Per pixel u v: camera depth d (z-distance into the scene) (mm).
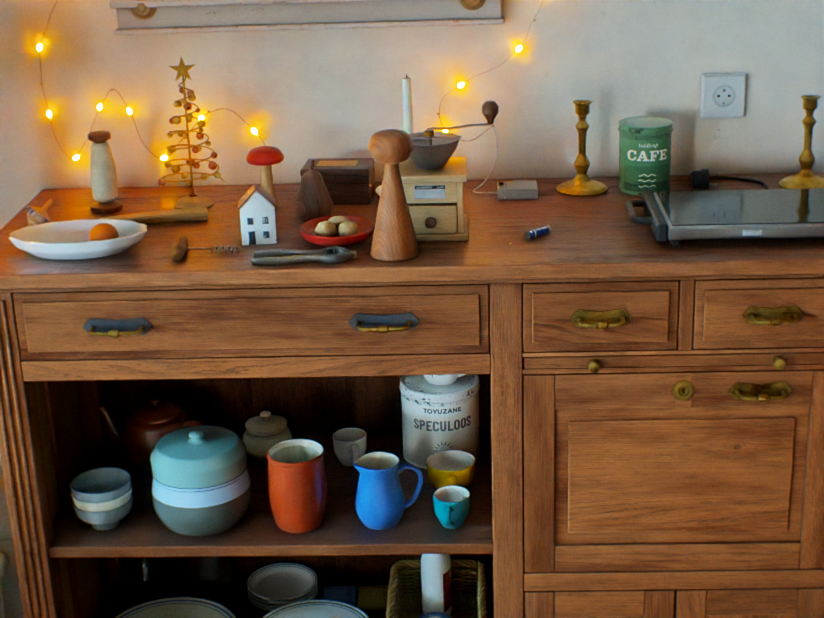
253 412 2793
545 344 2236
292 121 2629
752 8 2529
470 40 2566
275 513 2426
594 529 2347
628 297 2200
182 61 2446
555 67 2578
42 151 2665
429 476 2528
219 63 2596
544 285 2202
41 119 2644
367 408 2780
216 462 2383
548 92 2594
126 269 2205
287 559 2903
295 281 2185
